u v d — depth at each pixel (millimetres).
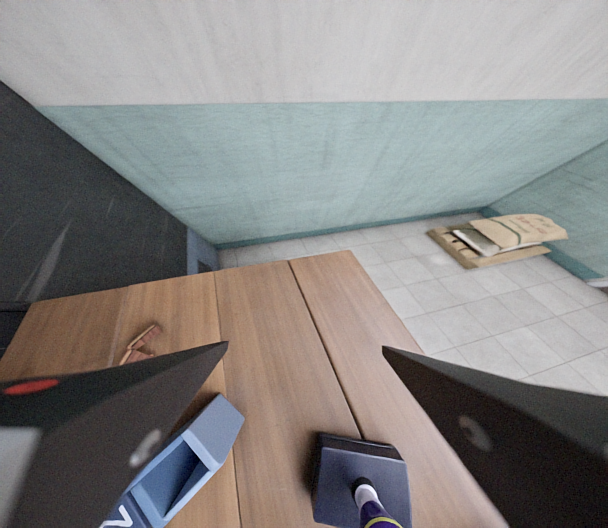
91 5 316
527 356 1018
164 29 357
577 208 1270
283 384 240
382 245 1508
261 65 438
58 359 248
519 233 1138
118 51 371
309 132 630
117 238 518
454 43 476
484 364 985
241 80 457
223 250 1410
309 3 363
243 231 1220
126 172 629
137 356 228
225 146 614
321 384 242
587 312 1200
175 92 452
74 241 401
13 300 281
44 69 373
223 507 177
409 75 526
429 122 695
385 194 1146
